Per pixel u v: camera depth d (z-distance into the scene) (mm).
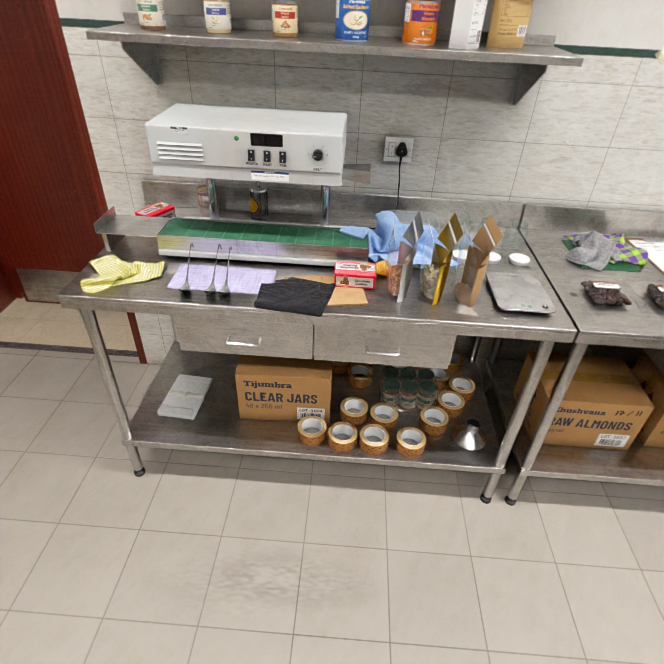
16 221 2556
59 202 2475
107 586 1585
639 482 1761
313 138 1322
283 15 1370
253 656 1440
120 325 2736
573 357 1442
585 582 1660
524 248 1752
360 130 1725
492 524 1824
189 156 1373
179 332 1451
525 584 1646
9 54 2074
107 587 1582
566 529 1820
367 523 1806
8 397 2250
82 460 1982
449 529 1800
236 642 1468
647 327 1372
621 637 1524
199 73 1645
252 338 1447
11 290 2859
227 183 1873
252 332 1433
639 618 1572
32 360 2465
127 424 1762
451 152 1751
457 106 1658
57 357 2493
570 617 1566
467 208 1857
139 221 1630
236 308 1372
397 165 1791
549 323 1368
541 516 1860
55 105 2189
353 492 1912
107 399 2266
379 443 1773
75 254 2656
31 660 1409
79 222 2537
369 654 1457
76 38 1604
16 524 1746
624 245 1761
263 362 1823
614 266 1662
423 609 1567
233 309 1375
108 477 1922
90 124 1770
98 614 1516
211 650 1448
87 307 1402
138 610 1530
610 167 1749
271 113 1484
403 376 1981
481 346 2276
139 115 1740
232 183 1872
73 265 2700
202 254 1562
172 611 1531
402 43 1411
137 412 1914
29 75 2119
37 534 1719
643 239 1843
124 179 1889
